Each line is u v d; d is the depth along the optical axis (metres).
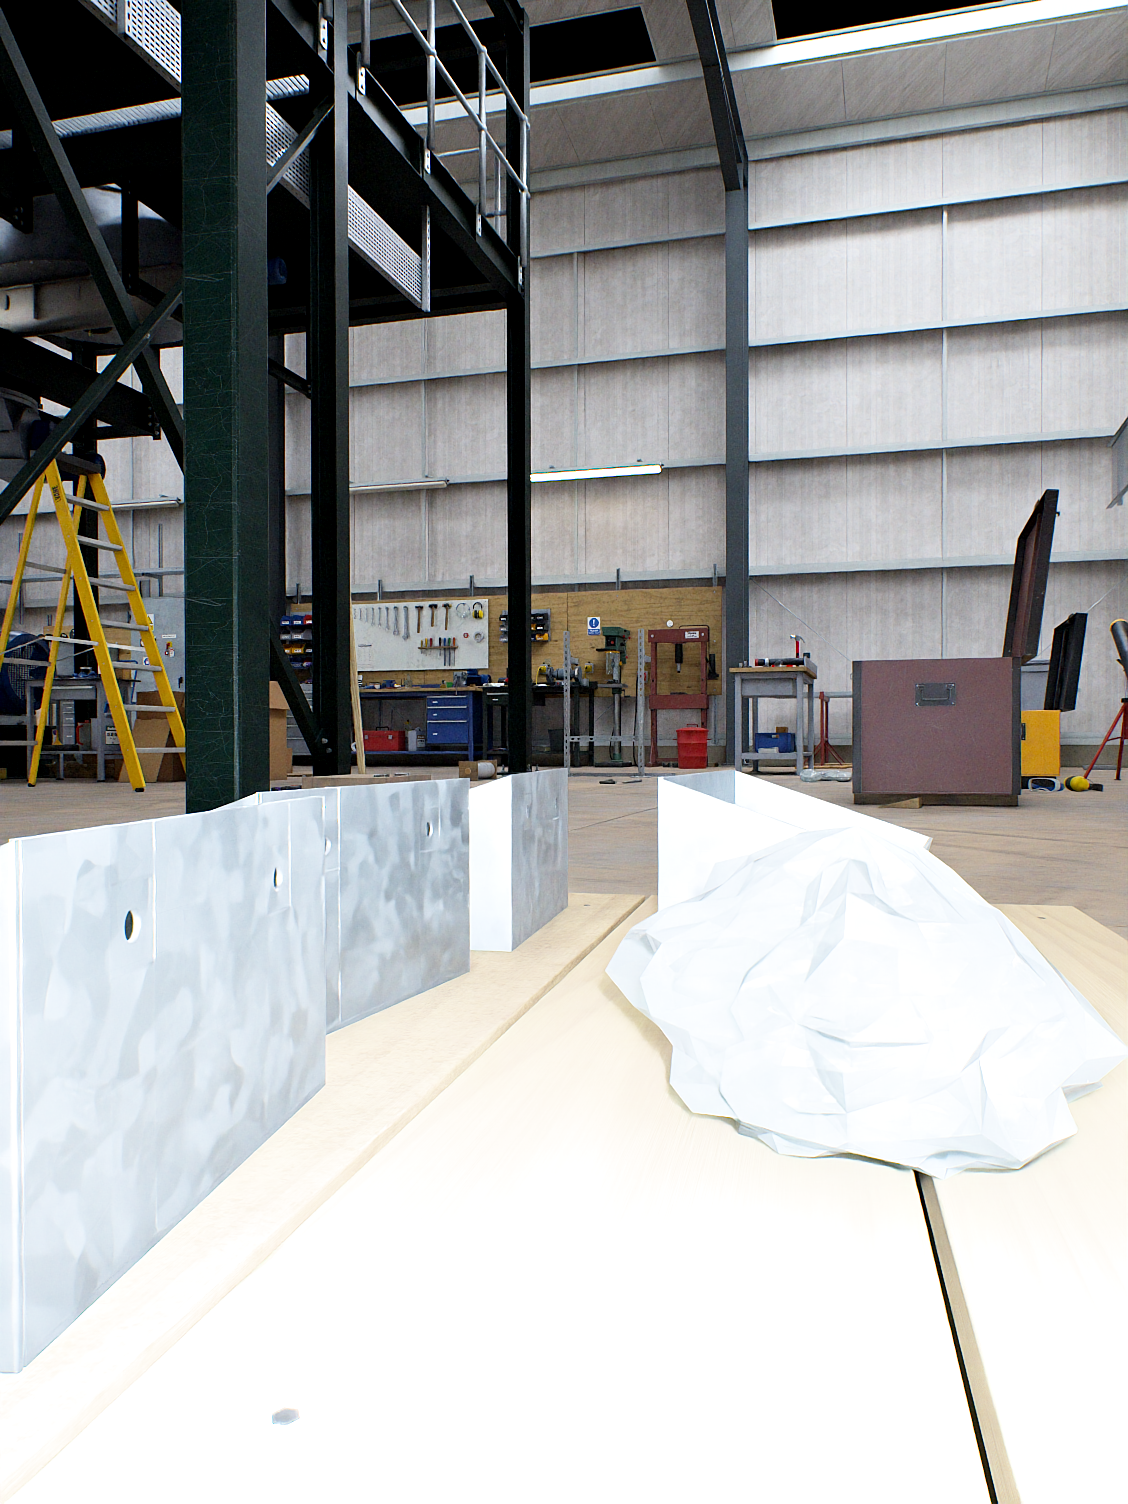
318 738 6.104
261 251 1.860
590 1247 0.349
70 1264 0.304
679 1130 0.455
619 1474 0.241
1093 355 12.021
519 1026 0.623
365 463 14.397
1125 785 6.966
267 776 1.878
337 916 0.615
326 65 6.044
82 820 4.031
